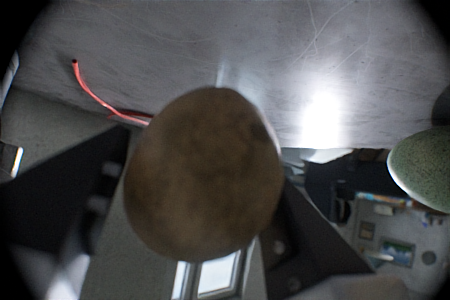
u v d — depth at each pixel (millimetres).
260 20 80
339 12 68
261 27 84
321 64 101
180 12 83
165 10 83
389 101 119
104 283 338
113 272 349
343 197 1725
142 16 88
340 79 110
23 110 254
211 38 97
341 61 95
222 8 77
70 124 299
